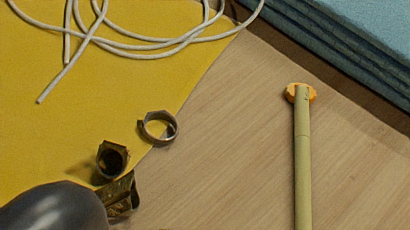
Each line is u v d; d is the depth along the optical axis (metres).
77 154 0.439
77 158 0.437
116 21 0.533
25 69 0.483
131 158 0.444
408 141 0.492
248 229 0.421
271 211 0.433
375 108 0.511
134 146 0.451
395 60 0.503
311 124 0.490
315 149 0.474
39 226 0.234
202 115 0.480
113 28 0.525
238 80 0.510
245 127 0.479
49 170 0.427
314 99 0.503
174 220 0.417
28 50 0.497
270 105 0.497
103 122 0.461
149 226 0.411
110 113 0.467
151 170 0.441
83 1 0.543
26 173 0.423
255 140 0.472
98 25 0.517
